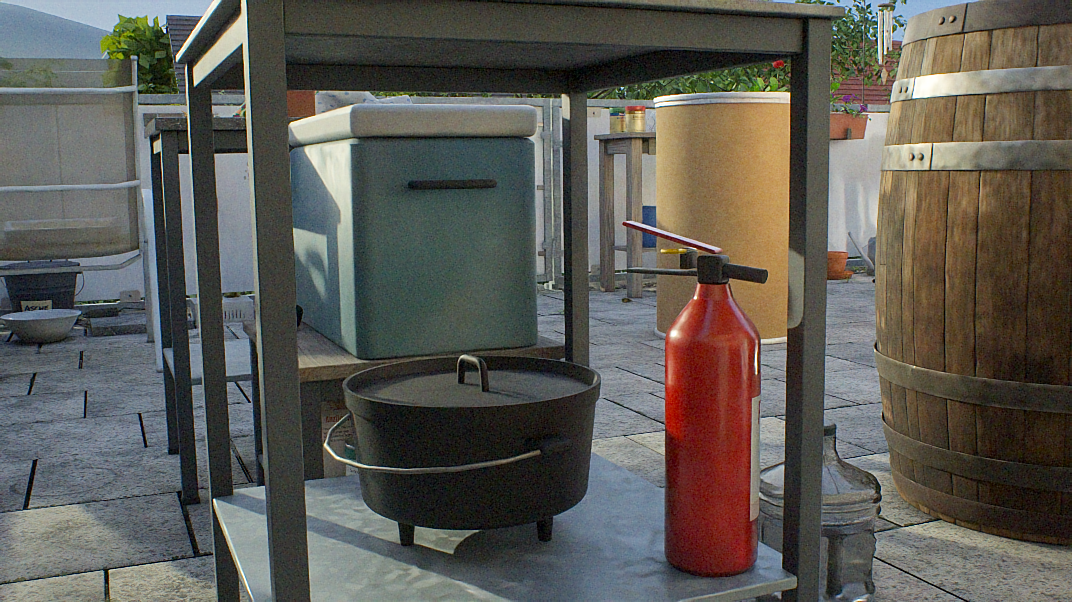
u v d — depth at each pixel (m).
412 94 14.207
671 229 3.848
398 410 1.124
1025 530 1.744
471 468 1.090
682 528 1.118
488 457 1.124
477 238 1.596
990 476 1.752
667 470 1.135
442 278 1.581
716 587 1.089
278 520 0.880
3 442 2.517
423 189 1.521
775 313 3.780
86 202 3.346
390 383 1.306
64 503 2.036
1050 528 1.723
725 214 3.710
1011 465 1.721
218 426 1.410
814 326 1.082
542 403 1.130
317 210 1.761
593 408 1.228
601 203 5.424
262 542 1.242
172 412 2.383
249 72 0.830
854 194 6.304
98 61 3.139
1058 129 1.618
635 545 1.216
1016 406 1.695
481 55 1.343
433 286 1.577
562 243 5.566
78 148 3.261
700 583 1.101
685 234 3.793
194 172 1.360
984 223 1.692
